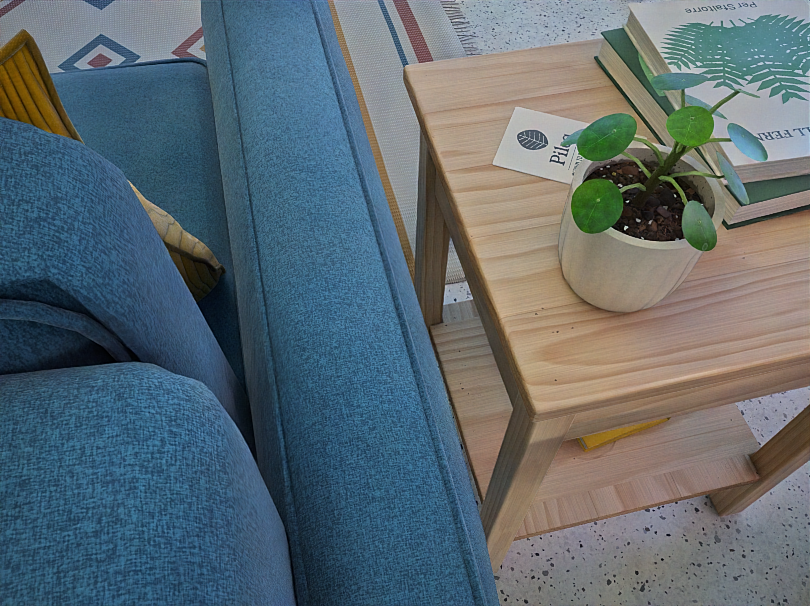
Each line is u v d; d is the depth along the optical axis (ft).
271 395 1.239
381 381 1.206
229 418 0.810
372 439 1.136
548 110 2.110
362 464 1.110
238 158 1.600
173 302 0.939
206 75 2.928
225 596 0.631
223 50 1.844
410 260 4.085
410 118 4.842
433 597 1.005
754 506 3.251
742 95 1.890
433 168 2.410
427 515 1.076
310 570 1.050
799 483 3.320
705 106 1.455
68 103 2.684
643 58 2.098
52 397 0.665
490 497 2.372
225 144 1.721
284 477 1.148
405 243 4.163
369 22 5.518
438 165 1.996
